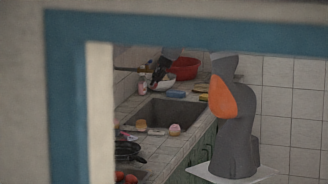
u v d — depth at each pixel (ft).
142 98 16.065
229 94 12.624
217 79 12.720
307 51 3.278
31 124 3.782
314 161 17.808
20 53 3.696
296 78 17.416
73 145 3.733
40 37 3.642
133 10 3.470
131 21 3.476
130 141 13.355
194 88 16.642
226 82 12.672
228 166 12.899
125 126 14.470
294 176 18.048
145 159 12.951
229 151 12.880
